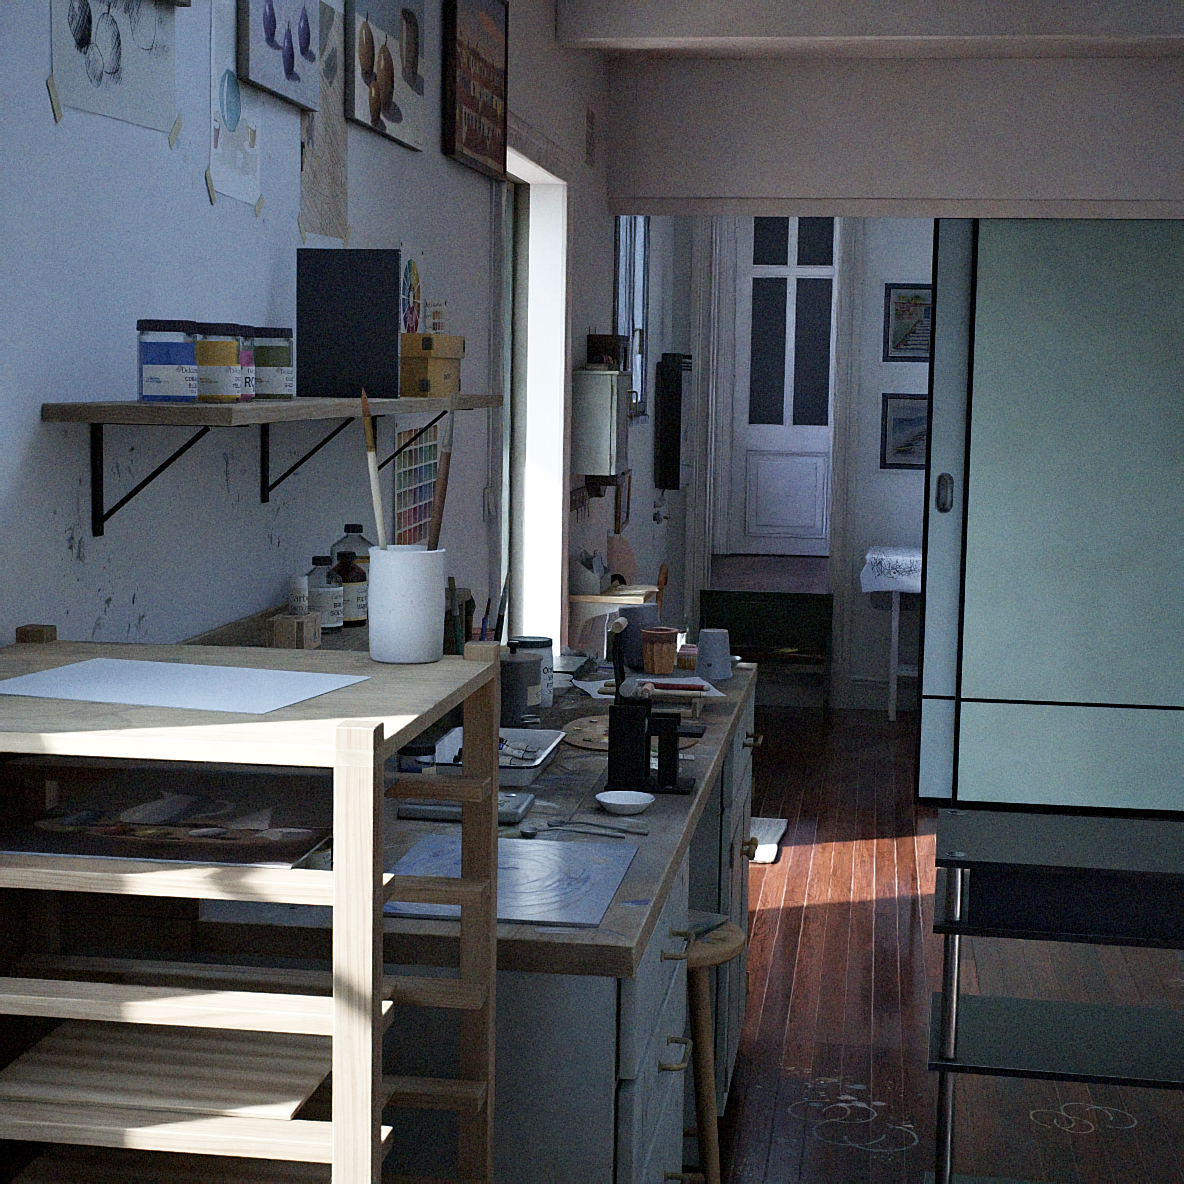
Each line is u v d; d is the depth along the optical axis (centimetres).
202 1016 175.0
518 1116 234.3
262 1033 201.3
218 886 173.5
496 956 230.6
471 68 458.5
